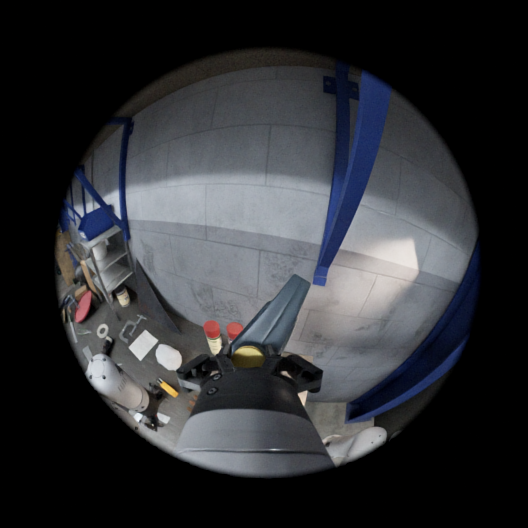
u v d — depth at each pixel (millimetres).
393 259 456
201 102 348
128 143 459
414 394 491
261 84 291
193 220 578
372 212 417
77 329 461
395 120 239
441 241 353
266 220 516
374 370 749
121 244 797
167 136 432
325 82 241
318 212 466
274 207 492
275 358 169
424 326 522
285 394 75
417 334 554
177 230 617
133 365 508
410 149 270
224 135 411
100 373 100
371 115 105
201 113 374
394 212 392
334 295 574
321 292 582
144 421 150
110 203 675
